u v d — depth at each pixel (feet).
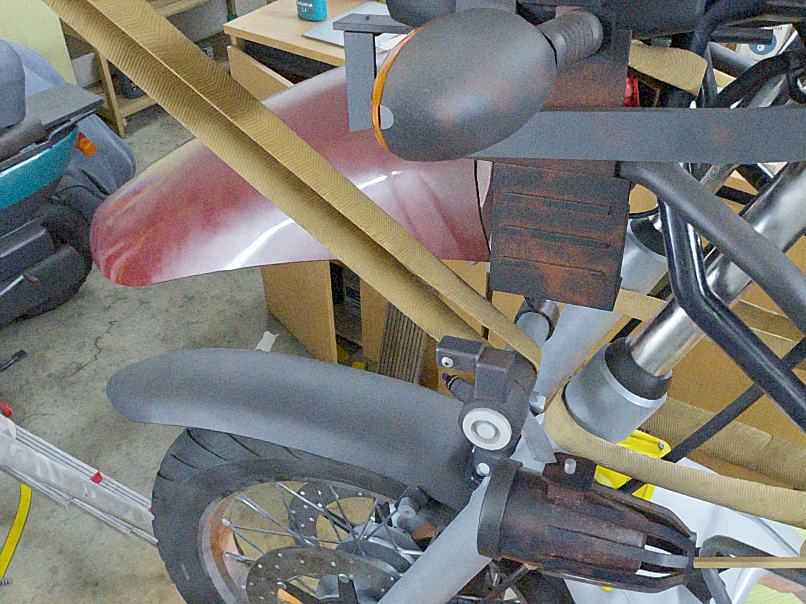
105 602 6.261
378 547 3.274
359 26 1.730
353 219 1.584
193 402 2.755
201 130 1.548
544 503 1.732
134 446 7.505
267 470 2.836
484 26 0.951
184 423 2.757
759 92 1.991
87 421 7.743
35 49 10.216
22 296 8.026
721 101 1.759
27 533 6.746
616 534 1.693
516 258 1.625
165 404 2.797
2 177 7.303
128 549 6.641
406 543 3.366
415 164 1.783
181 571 3.477
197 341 8.639
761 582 2.764
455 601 2.966
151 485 7.157
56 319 8.914
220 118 1.567
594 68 1.363
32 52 9.613
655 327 1.711
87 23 1.440
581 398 1.848
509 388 1.632
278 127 1.551
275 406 2.662
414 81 0.875
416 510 2.513
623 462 1.848
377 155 1.831
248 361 2.866
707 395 5.928
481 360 1.599
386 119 0.894
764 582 2.759
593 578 1.790
